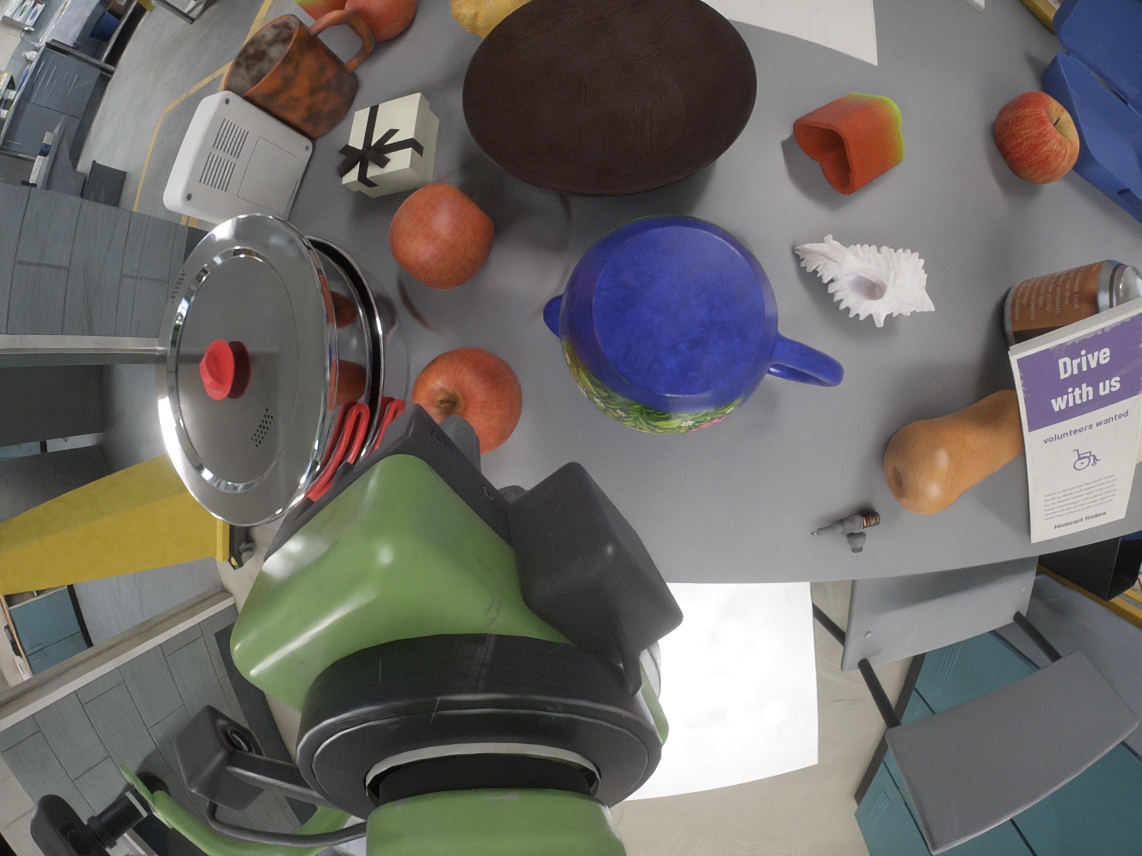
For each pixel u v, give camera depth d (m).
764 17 0.241
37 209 0.372
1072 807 0.219
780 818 1.056
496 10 0.209
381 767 0.051
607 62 0.258
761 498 0.273
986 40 0.210
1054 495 0.203
